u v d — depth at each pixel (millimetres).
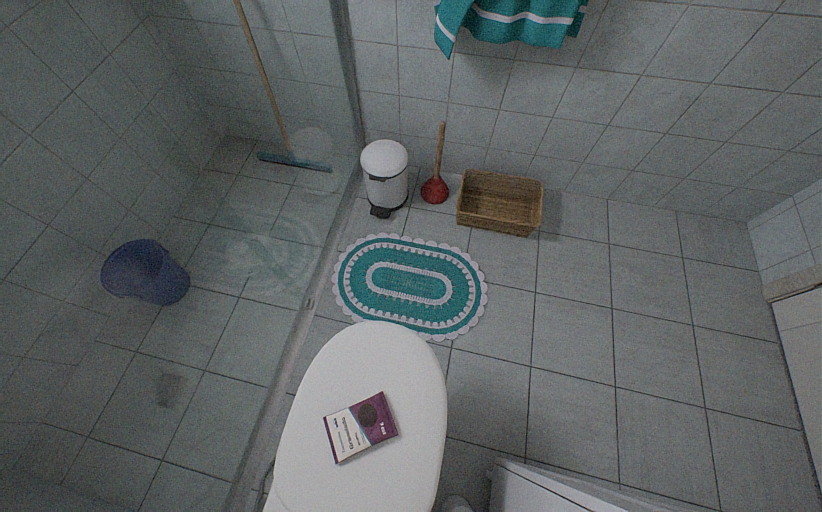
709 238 1458
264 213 1580
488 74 1170
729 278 1374
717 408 1162
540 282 1388
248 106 1588
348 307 1353
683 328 1288
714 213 1484
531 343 1278
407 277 1405
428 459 738
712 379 1204
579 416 1162
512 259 1438
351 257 1454
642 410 1165
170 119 1467
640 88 1089
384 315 1342
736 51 939
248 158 1737
